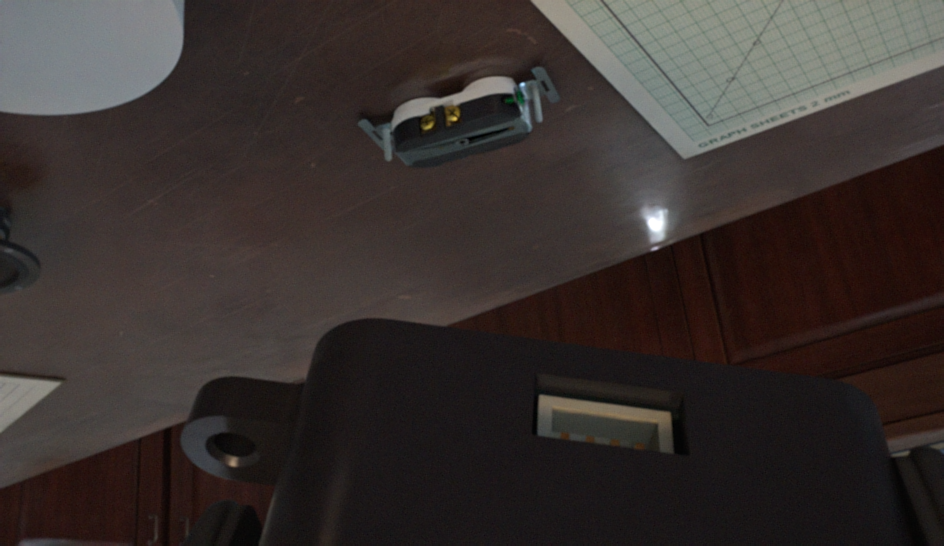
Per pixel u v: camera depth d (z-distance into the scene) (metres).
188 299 0.716
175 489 3.108
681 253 1.872
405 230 0.648
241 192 0.577
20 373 0.824
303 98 0.494
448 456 0.053
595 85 0.512
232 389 0.064
